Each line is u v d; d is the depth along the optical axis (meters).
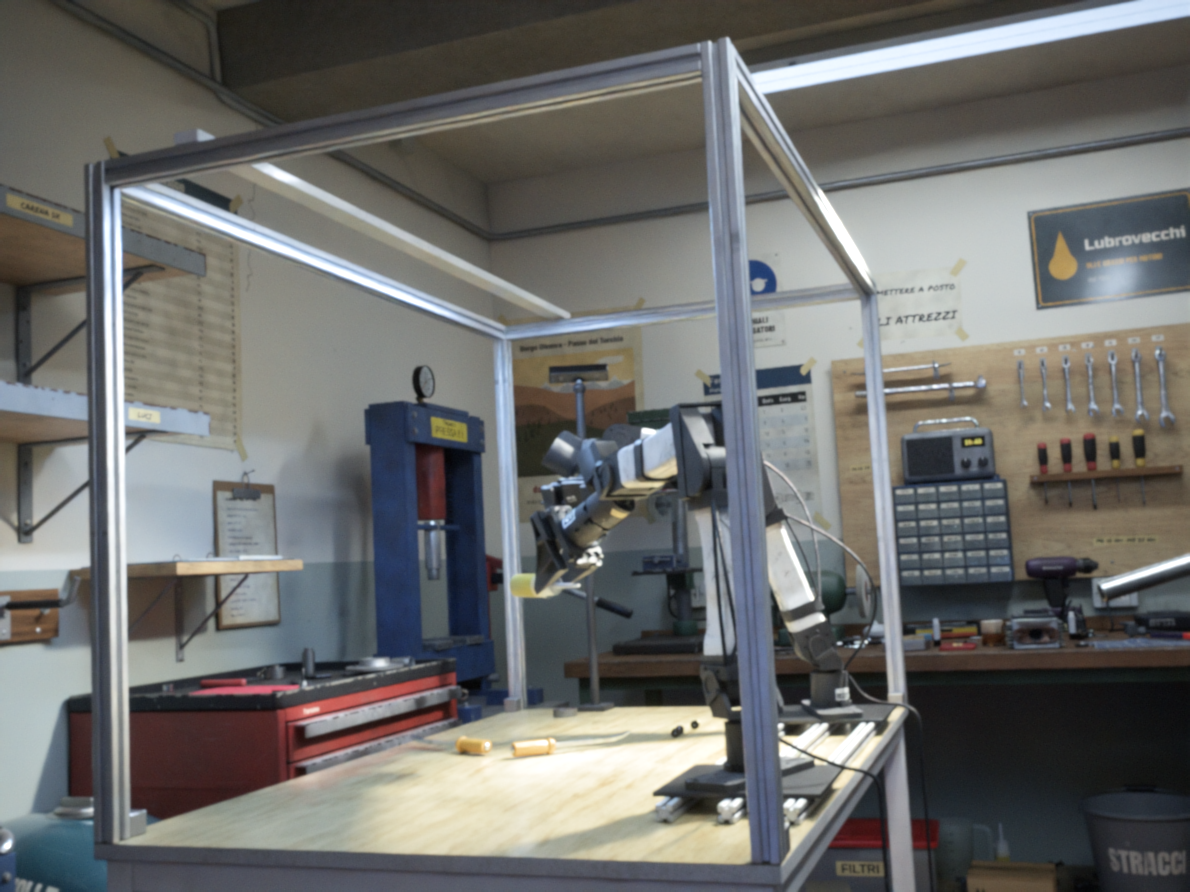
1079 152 3.602
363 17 2.736
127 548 2.459
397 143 3.611
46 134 2.343
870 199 3.806
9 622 2.137
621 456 1.728
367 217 1.821
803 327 3.851
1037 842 3.513
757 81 3.237
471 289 4.083
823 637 2.041
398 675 2.497
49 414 1.832
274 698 2.112
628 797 1.543
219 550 2.718
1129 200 3.544
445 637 3.222
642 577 3.979
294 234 3.115
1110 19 3.006
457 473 3.388
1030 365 3.581
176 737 2.180
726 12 2.579
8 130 2.255
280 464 2.977
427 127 1.369
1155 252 3.510
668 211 4.001
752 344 1.230
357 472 3.309
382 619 2.959
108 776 1.432
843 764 1.548
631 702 3.963
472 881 1.279
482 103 1.327
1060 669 2.926
